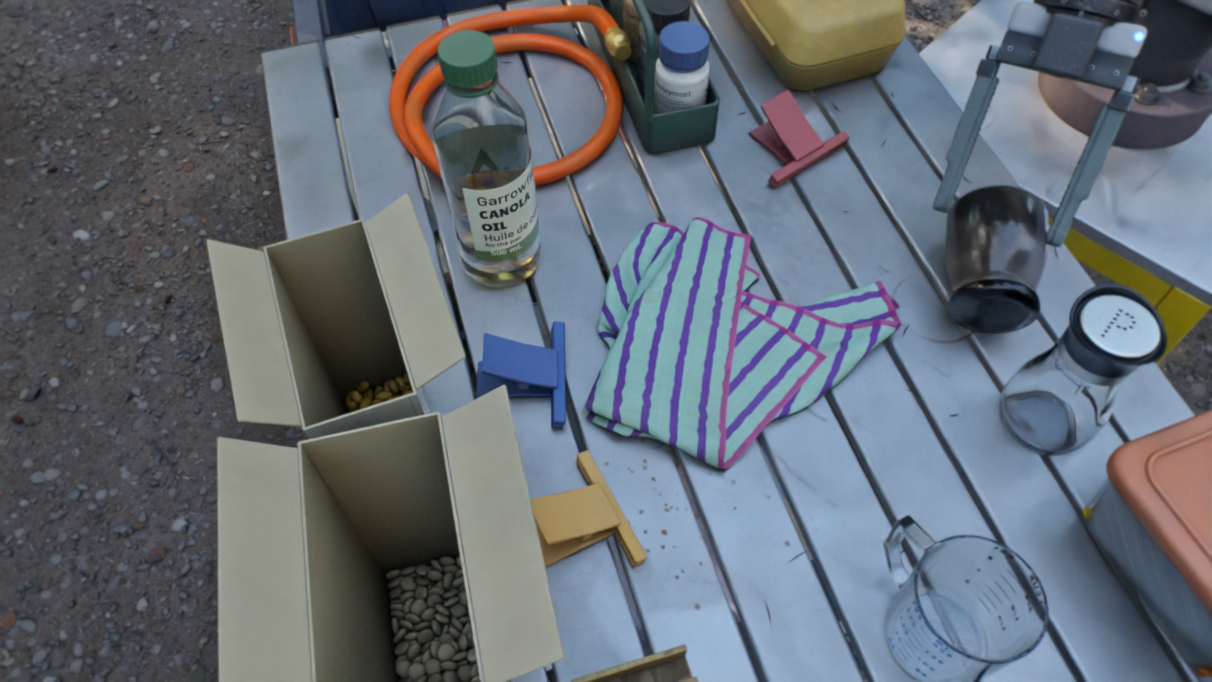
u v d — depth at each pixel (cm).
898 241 71.0
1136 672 52.7
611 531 57.5
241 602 34.6
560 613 55.0
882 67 81.0
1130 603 54.9
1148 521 50.1
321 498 42.2
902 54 83.4
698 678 52.8
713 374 62.6
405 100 79.3
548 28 86.2
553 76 82.3
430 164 73.0
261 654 34.0
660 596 55.5
